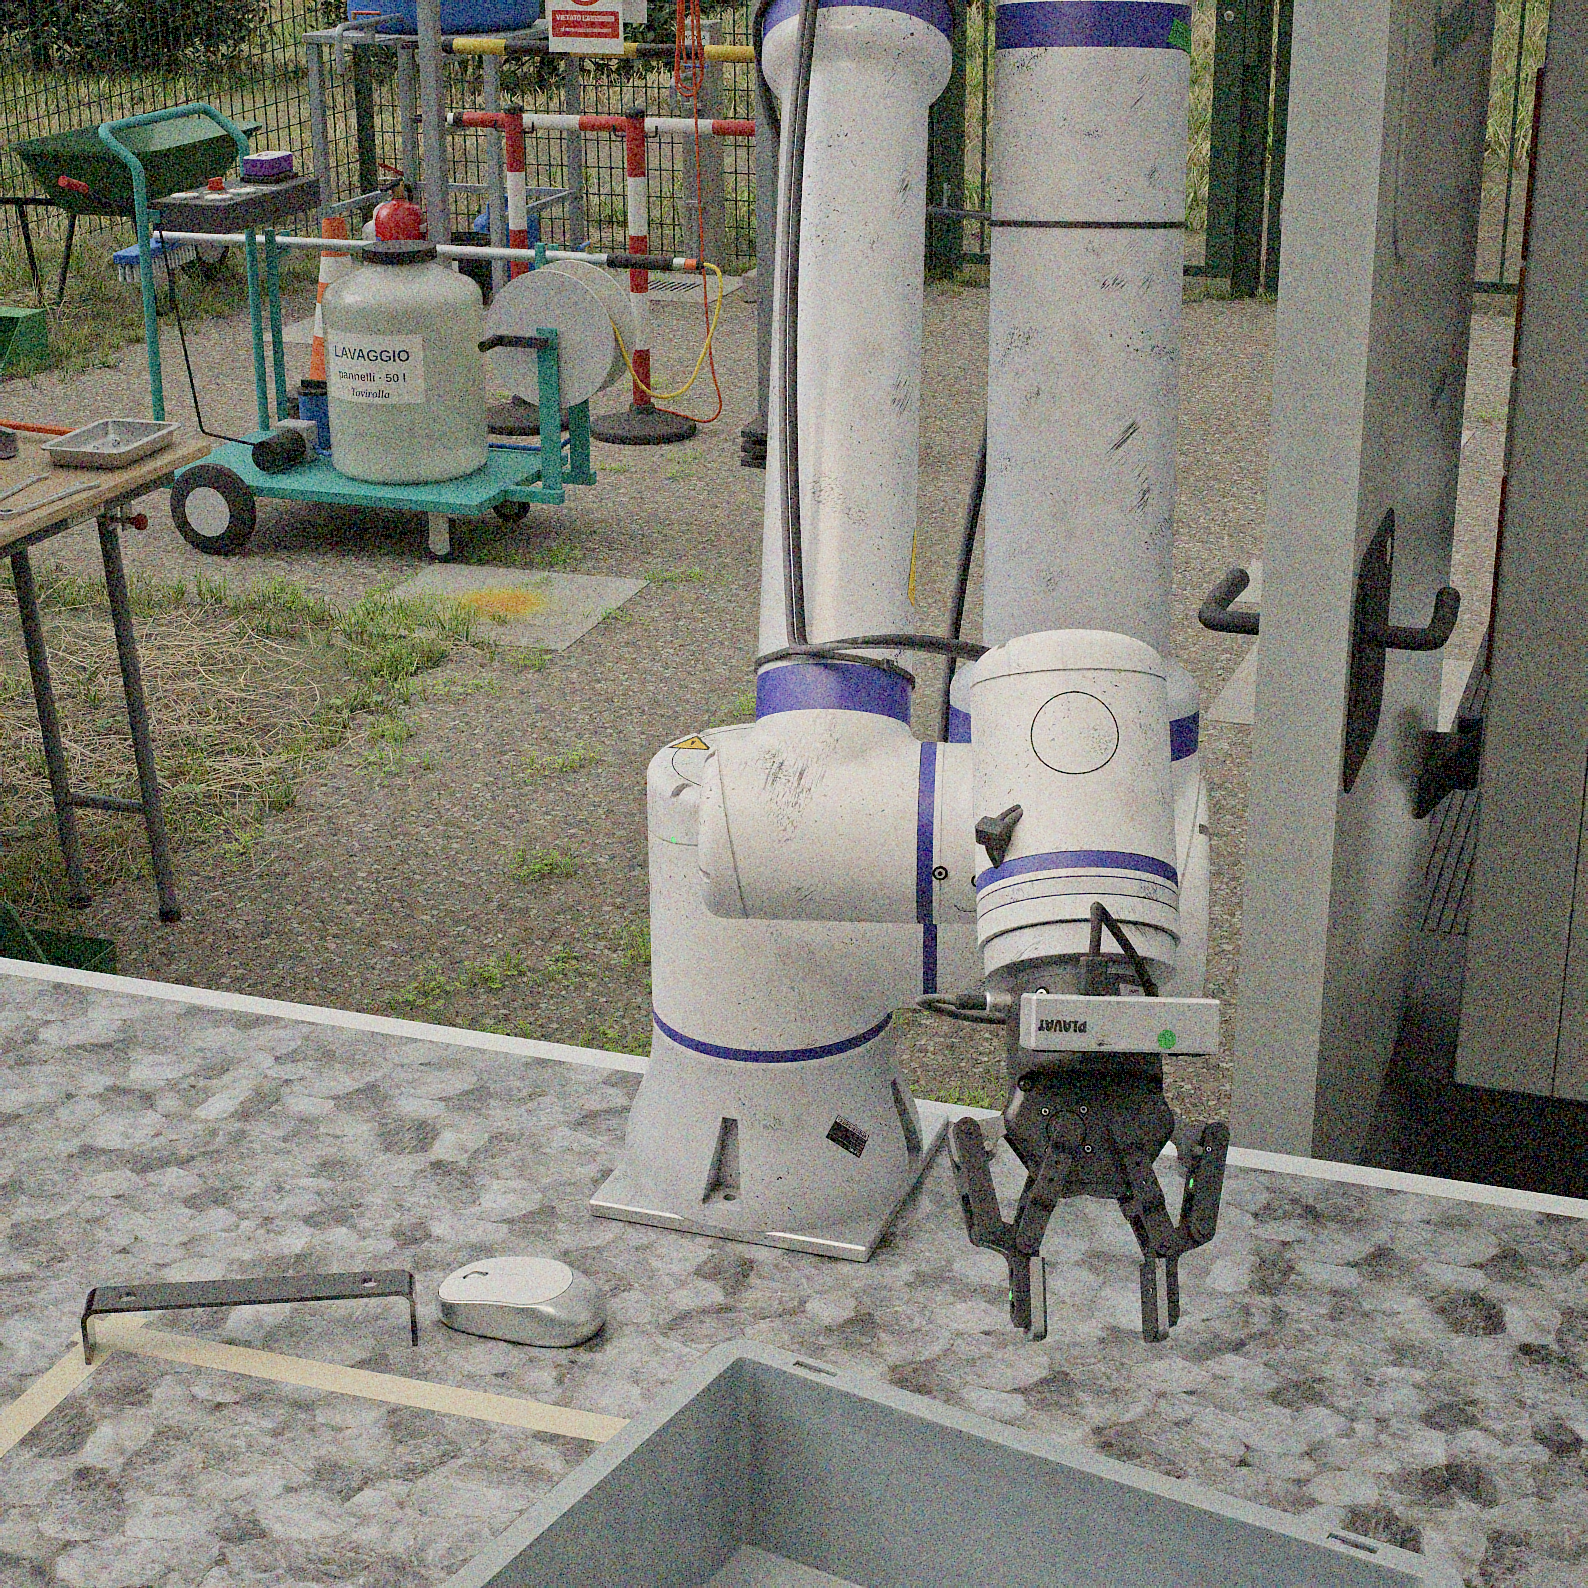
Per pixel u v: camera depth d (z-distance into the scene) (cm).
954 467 718.0
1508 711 260.5
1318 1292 167.1
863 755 145.4
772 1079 170.6
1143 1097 130.2
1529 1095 272.6
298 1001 409.7
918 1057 391.0
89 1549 143.4
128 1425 154.2
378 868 459.0
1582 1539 143.5
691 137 974.3
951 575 622.6
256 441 678.2
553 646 573.1
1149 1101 130.2
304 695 534.8
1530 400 249.9
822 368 149.9
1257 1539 125.6
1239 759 506.9
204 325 907.8
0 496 376.7
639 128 725.1
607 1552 130.7
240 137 662.5
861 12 152.9
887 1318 164.6
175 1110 190.5
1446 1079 276.1
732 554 640.1
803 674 146.4
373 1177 181.4
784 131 155.8
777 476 150.4
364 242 669.5
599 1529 129.7
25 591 418.4
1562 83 240.9
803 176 153.3
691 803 165.9
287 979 417.1
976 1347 161.5
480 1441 152.6
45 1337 162.9
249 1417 154.9
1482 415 767.8
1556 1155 274.1
